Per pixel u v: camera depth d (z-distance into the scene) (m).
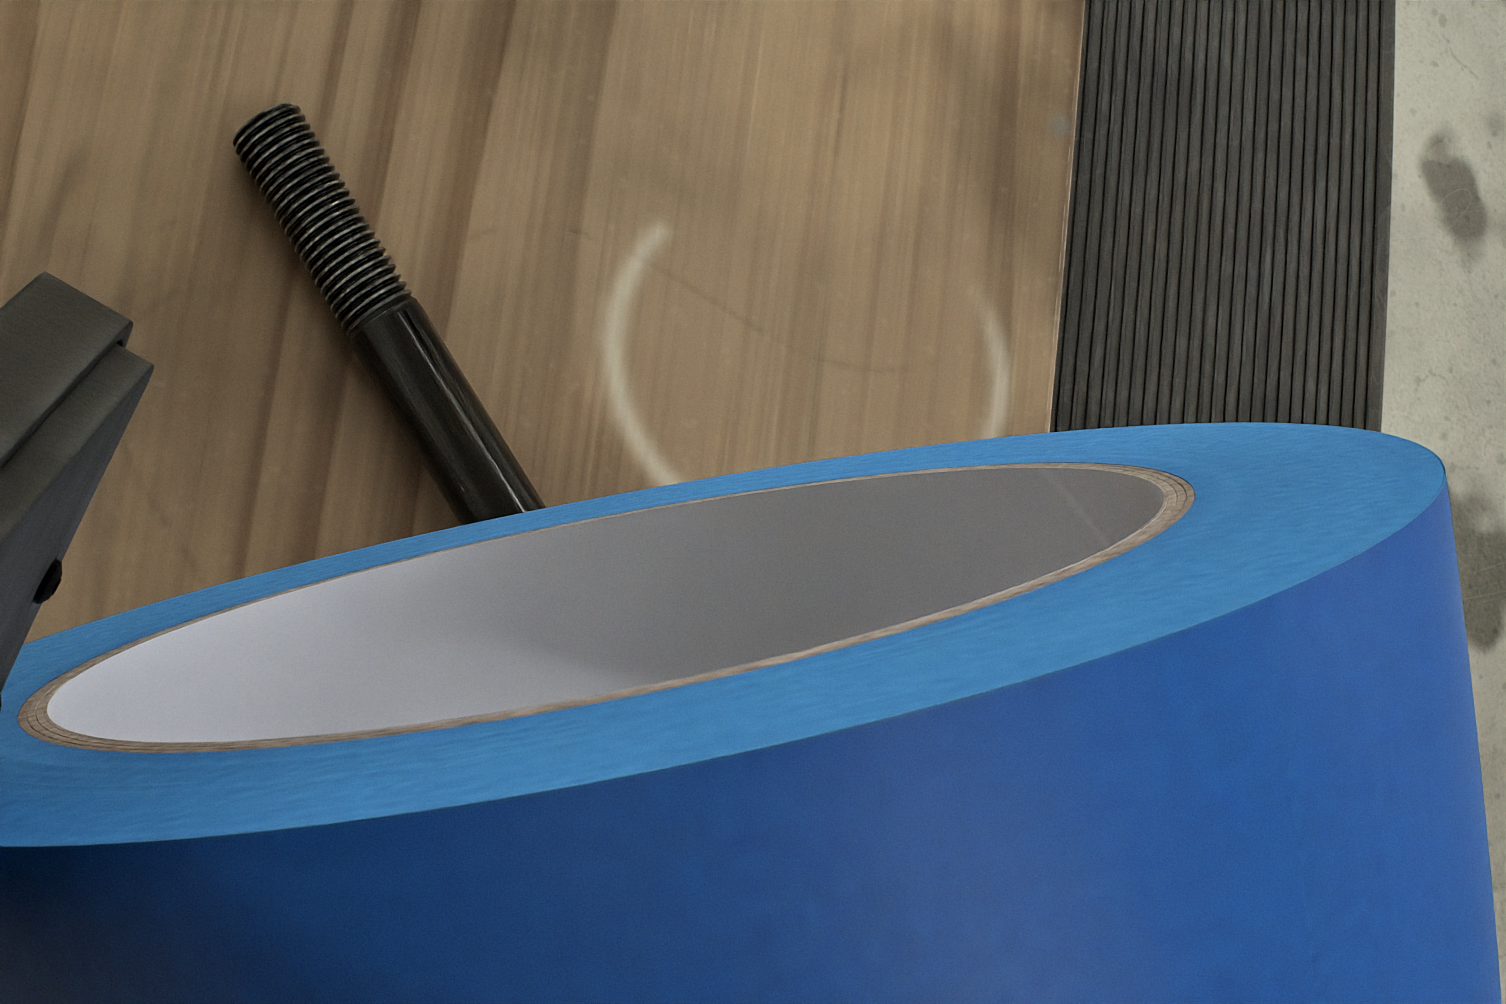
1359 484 0.123
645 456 0.422
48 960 0.091
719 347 0.430
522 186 0.423
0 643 0.096
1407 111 1.570
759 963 0.086
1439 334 1.547
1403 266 1.547
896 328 0.442
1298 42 1.543
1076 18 0.465
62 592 0.386
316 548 0.401
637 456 0.422
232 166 0.407
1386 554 0.104
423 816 0.084
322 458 0.404
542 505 0.399
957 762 0.087
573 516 0.184
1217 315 1.488
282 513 0.400
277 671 0.165
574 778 0.085
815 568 0.175
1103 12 1.499
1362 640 0.102
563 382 0.420
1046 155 0.458
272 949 0.086
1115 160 1.483
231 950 0.087
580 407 0.420
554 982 0.085
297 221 0.396
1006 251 0.452
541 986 0.085
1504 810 1.505
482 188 0.421
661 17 0.437
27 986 0.092
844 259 0.441
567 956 0.085
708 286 0.431
